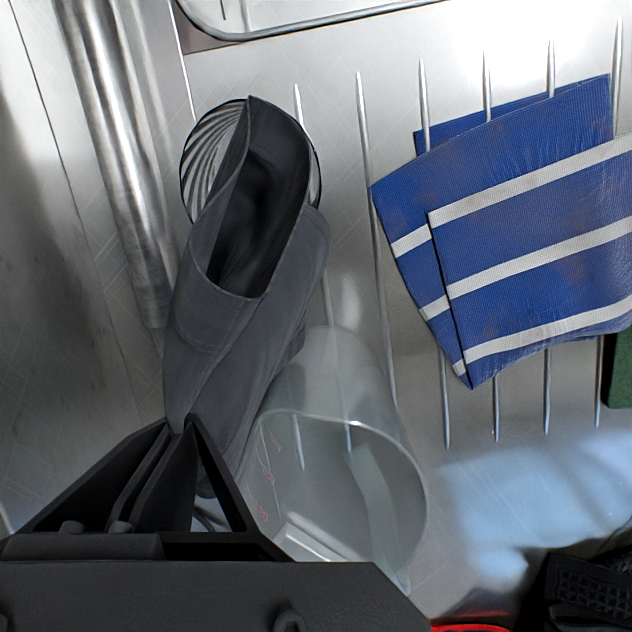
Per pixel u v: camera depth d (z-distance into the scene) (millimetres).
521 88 305
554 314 337
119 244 338
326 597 59
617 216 322
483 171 318
